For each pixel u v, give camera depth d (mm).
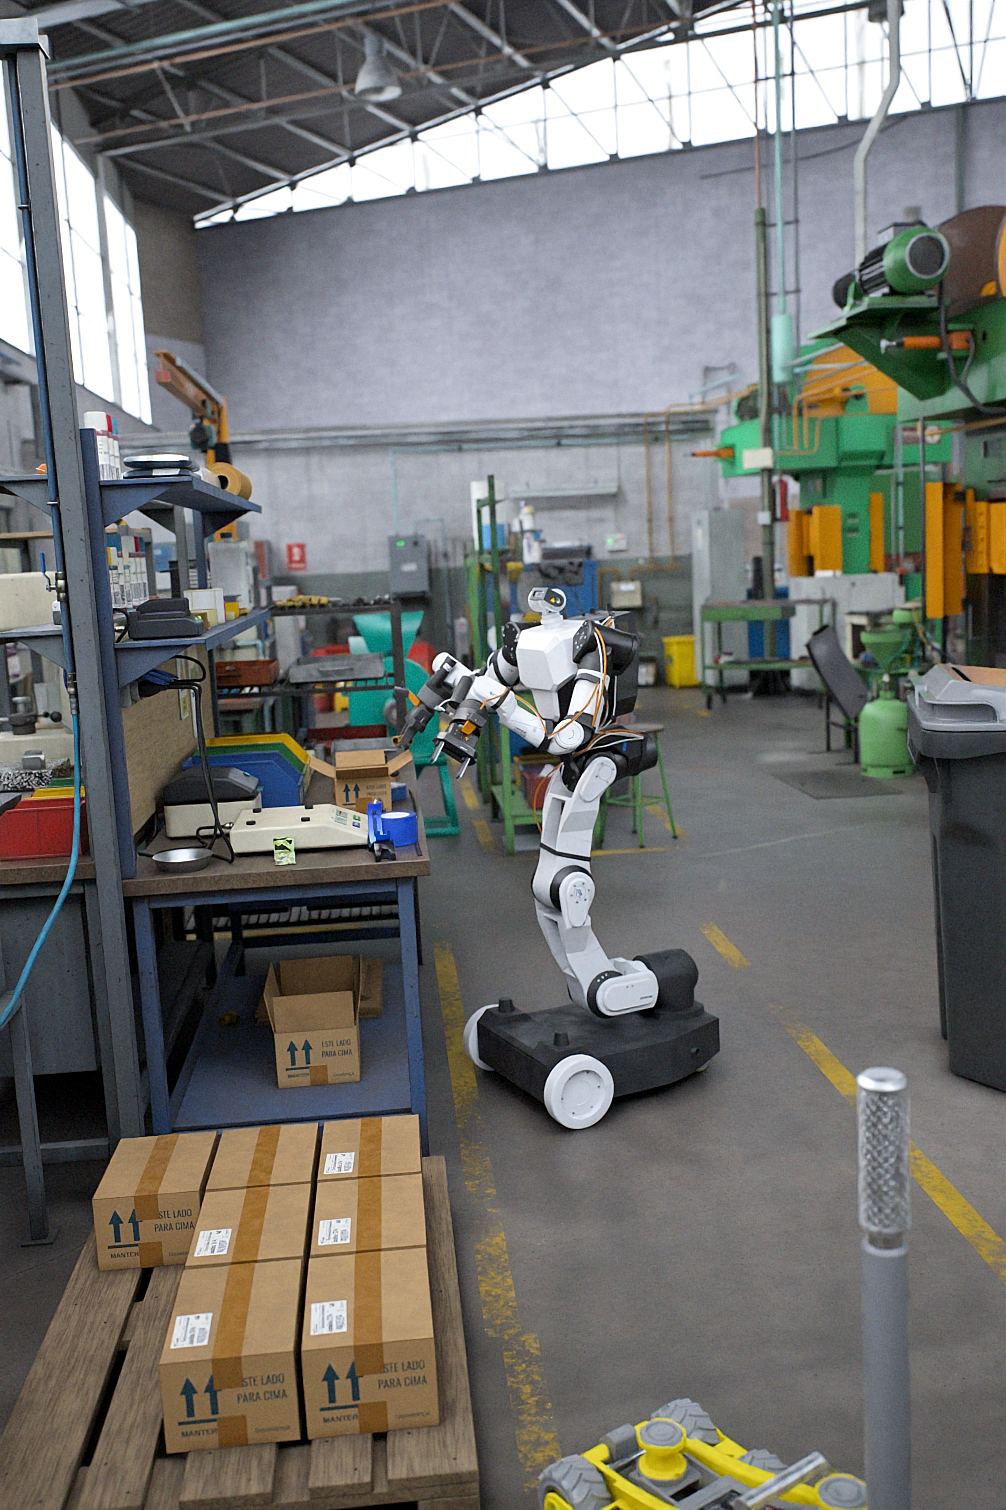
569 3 20454
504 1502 2380
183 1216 2941
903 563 14204
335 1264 2598
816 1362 2736
